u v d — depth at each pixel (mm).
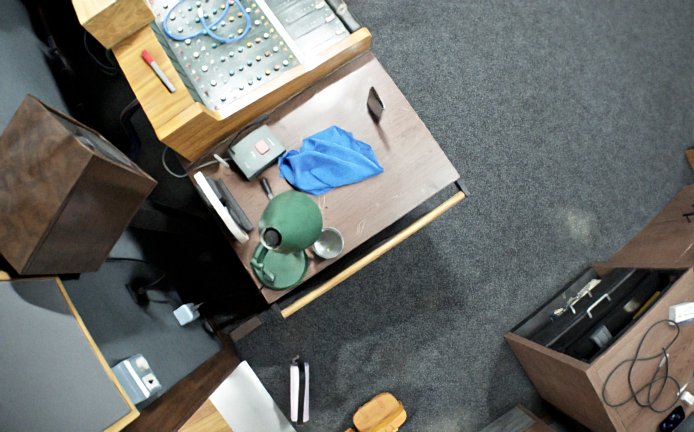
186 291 1989
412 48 2208
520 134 2168
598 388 1275
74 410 732
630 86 2197
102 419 796
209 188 1258
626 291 1589
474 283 2100
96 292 1222
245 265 1355
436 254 2114
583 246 2115
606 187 2143
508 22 2226
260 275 1332
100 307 1194
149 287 1624
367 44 1370
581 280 2050
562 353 1523
